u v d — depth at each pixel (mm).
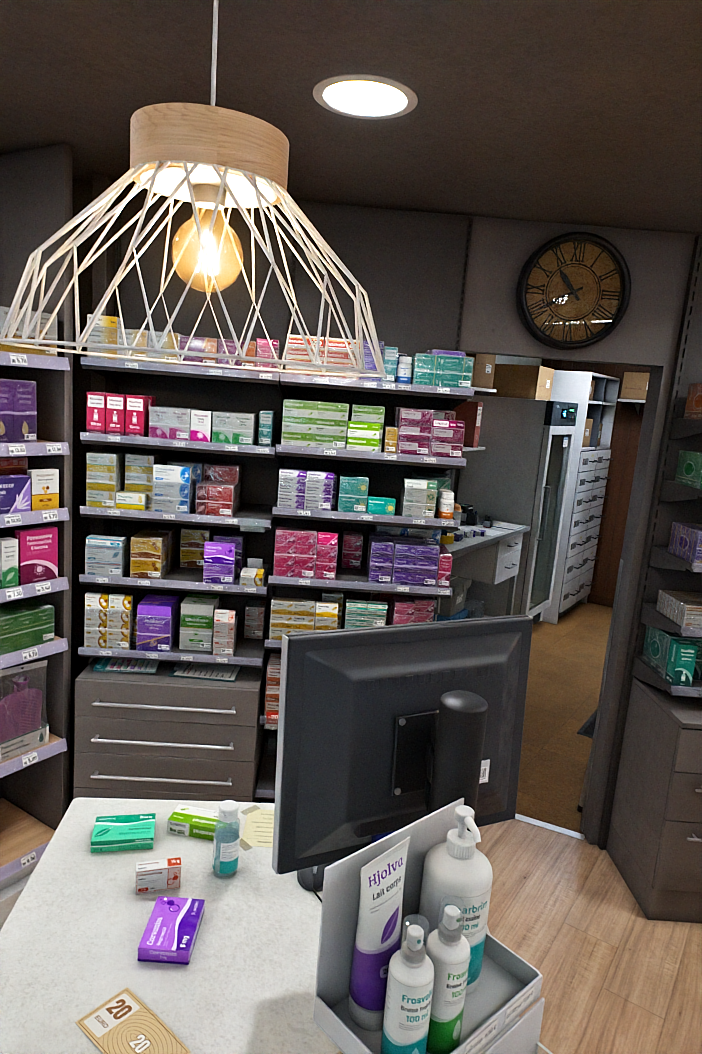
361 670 950
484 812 1117
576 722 4228
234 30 1368
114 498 2357
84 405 2669
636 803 2782
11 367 2390
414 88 1555
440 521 2380
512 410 5375
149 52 1491
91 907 1078
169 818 1264
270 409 2656
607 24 1247
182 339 2267
